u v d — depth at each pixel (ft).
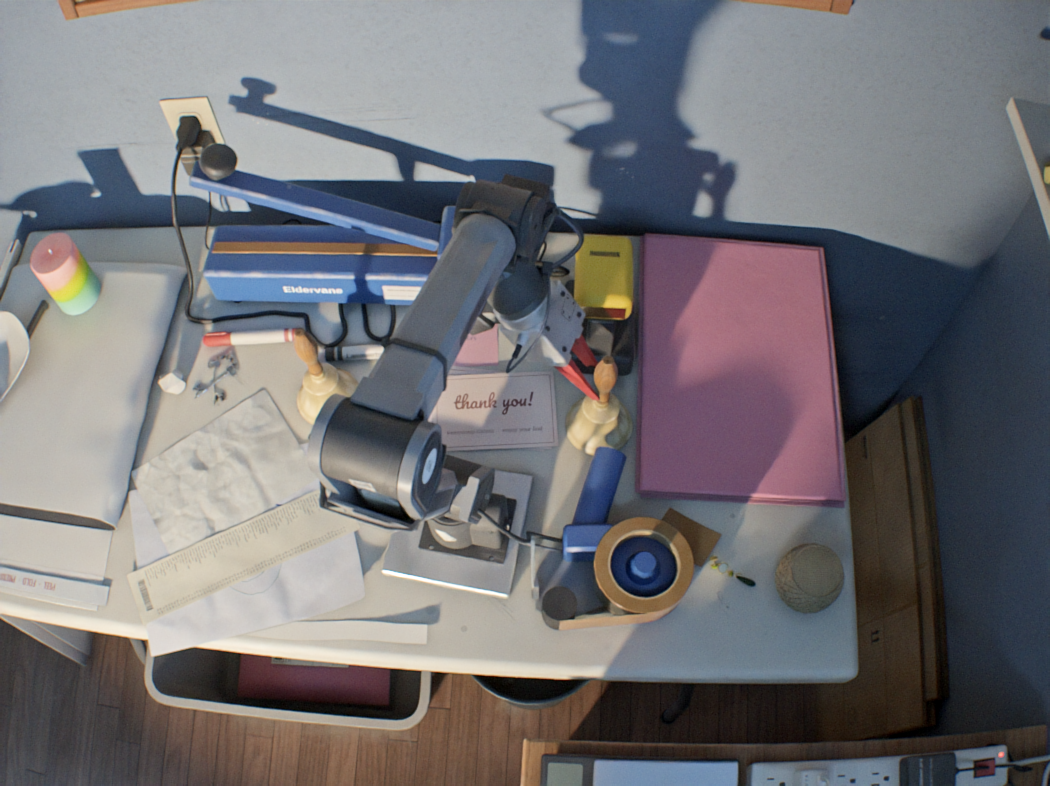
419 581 3.374
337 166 3.902
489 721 5.456
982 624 4.017
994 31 2.863
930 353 4.957
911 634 4.604
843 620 3.293
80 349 3.644
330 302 3.903
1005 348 3.978
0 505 3.522
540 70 3.338
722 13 3.009
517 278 2.860
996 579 3.921
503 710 5.486
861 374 5.299
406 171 3.919
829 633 3.273
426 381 2.193
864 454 5.434
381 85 3.444
